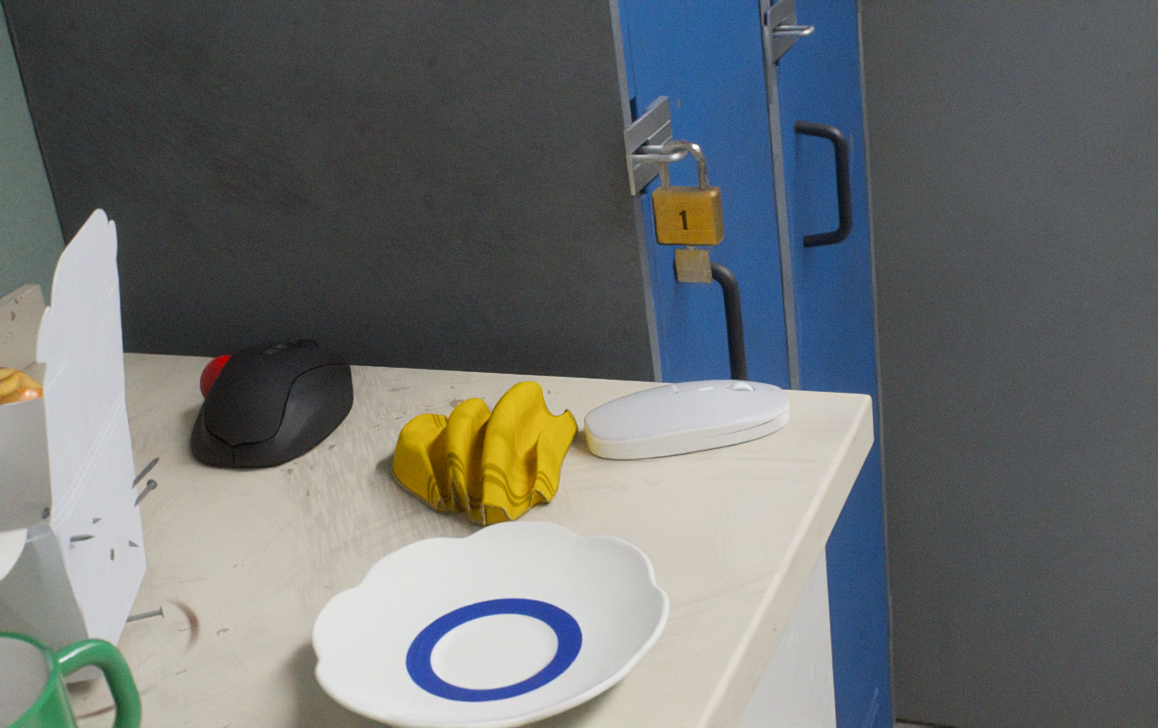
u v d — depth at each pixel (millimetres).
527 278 961
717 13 1030
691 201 893
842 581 1468
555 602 680
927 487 1798
